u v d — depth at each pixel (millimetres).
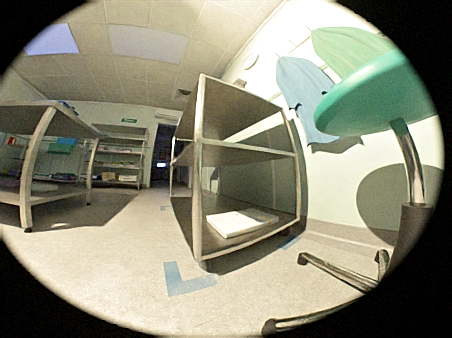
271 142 768
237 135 1174
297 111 521
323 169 434
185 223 435
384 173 196
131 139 1960
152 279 171
